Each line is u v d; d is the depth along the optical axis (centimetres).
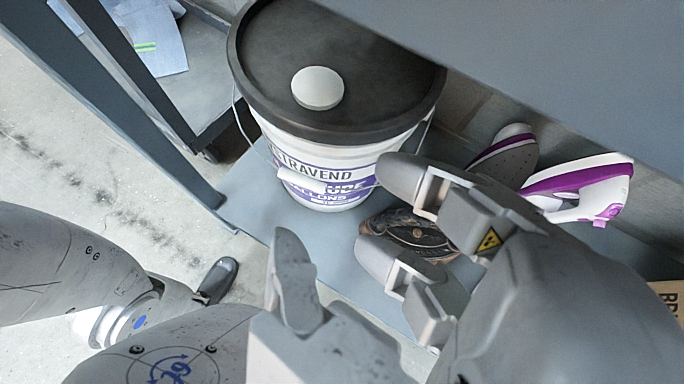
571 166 54.3
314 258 61.3
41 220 23.8
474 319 8.1
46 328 67.2
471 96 67.4
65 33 24.5
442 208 11.9
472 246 10.3
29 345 65.6
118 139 89.4
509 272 7.0
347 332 7.1
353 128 31.6
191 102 77.1
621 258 69.2
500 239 10.5
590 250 7.9
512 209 9.7
